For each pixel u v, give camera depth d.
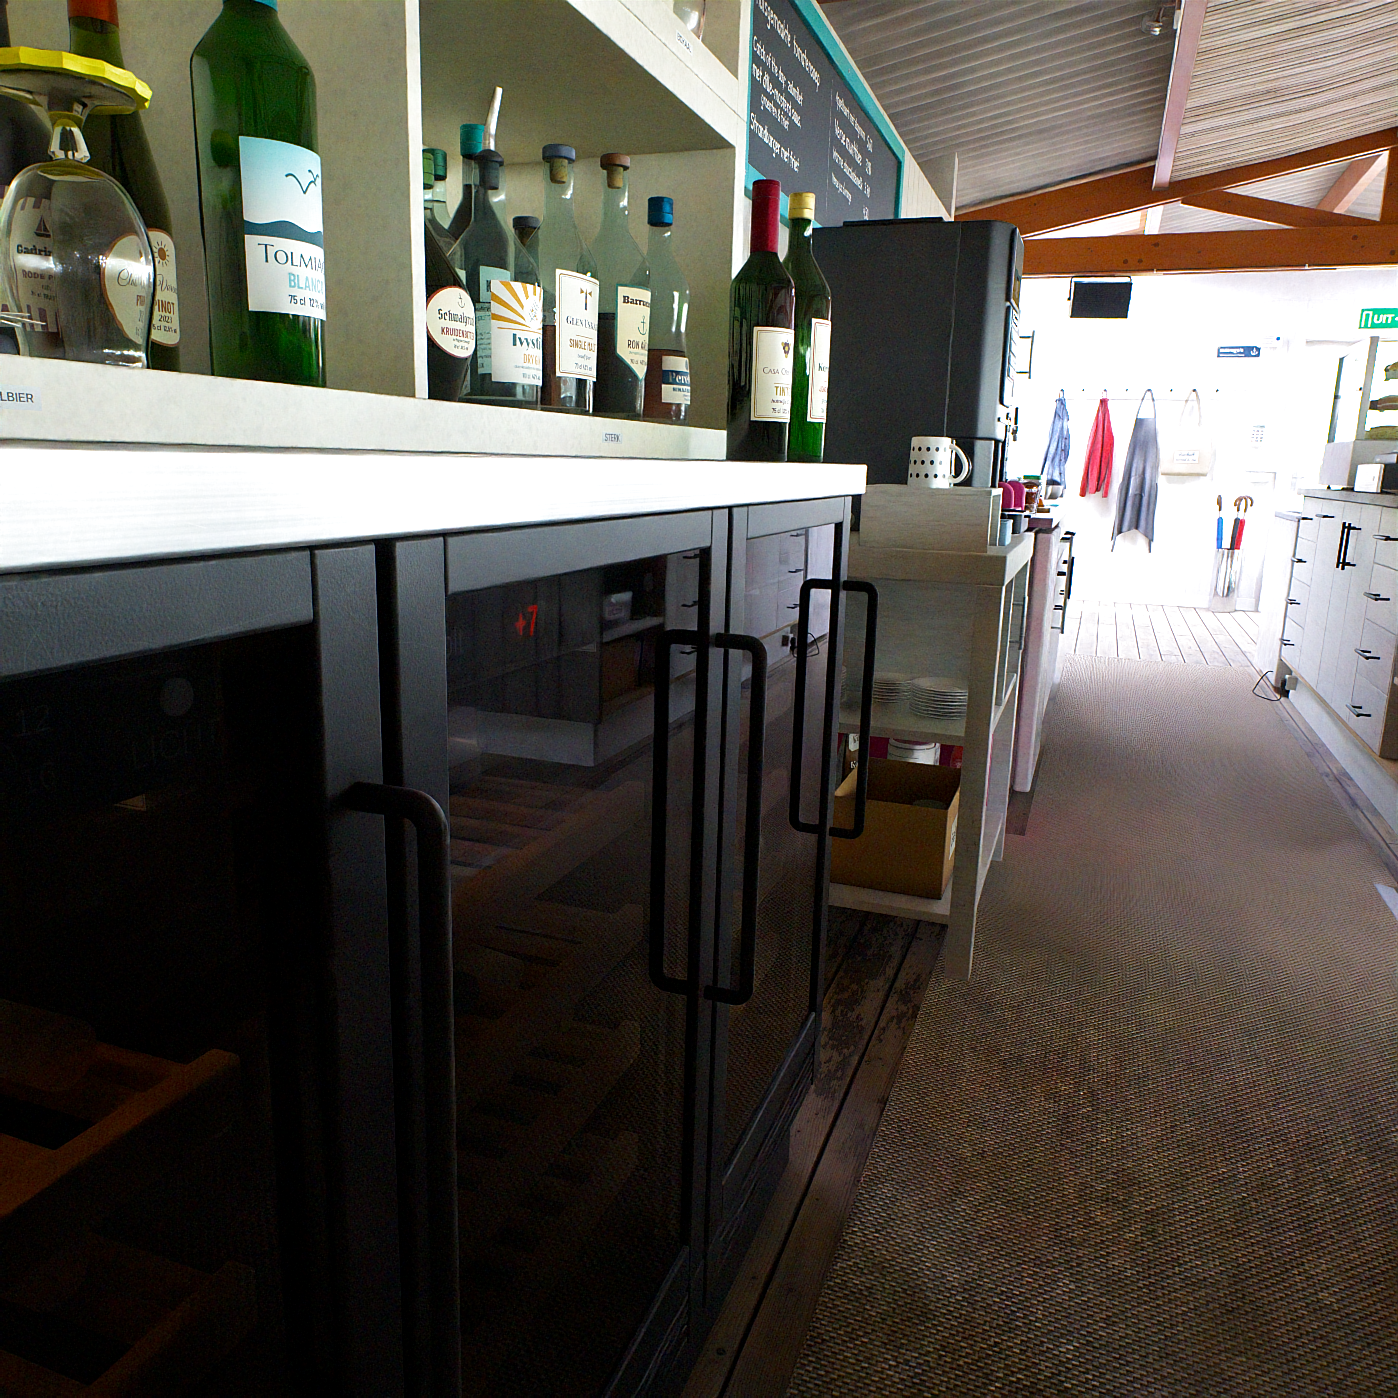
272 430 0.658
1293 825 3.301
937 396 2.433
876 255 2.422
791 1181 1.611
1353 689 3.725
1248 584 8.499
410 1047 0.566
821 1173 1.631
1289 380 8.144
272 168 0.667
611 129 1.302
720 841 1.040
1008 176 5.829
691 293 1.419
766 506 1.067
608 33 1.013
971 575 2.082
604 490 0.683
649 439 1.198
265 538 0.410
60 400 0.524
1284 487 8.278
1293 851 3.072
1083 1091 1.856
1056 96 4.755
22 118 0.783
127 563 0.373
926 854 2.301
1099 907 2.640
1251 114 4.866
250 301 0.678
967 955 2.232
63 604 0.349
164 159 0.830
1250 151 5.470
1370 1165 1.677
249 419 0.640
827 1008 2.125
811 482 1.161
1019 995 2.188
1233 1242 1.501
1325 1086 1.891
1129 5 3.936
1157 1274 1.437
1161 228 7.681
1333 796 3.612
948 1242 1.485
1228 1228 1.528
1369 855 3.056
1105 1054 1.975
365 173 0.773
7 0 0.789
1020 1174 1.633
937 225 2.366
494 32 1.013
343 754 0.490
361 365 0.804
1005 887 2.749
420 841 0.487
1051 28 4.032
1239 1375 1.279
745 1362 1.285
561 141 1.358
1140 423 8.508
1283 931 2.530
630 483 0.719
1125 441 8.612
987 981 2.244
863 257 2.432
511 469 0.574
